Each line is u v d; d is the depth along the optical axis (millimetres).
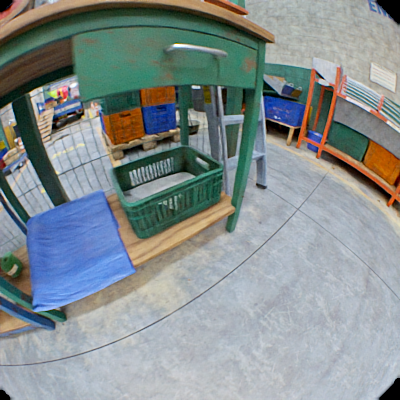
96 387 215
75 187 1121
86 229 566
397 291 298
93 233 553
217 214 644
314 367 251
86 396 163
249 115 426
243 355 364
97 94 177
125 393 228
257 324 450
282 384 238
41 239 446
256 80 344
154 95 1333
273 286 562
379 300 337
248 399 218
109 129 1294
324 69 1012
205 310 509
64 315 408
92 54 132
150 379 293
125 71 180
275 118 1776
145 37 156
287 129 2320
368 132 942
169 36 173
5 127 1964
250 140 474
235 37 233
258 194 1025
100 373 270
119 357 342
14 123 2473
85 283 399
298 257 654
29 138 383
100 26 110
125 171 650
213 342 413
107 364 309
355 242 661
